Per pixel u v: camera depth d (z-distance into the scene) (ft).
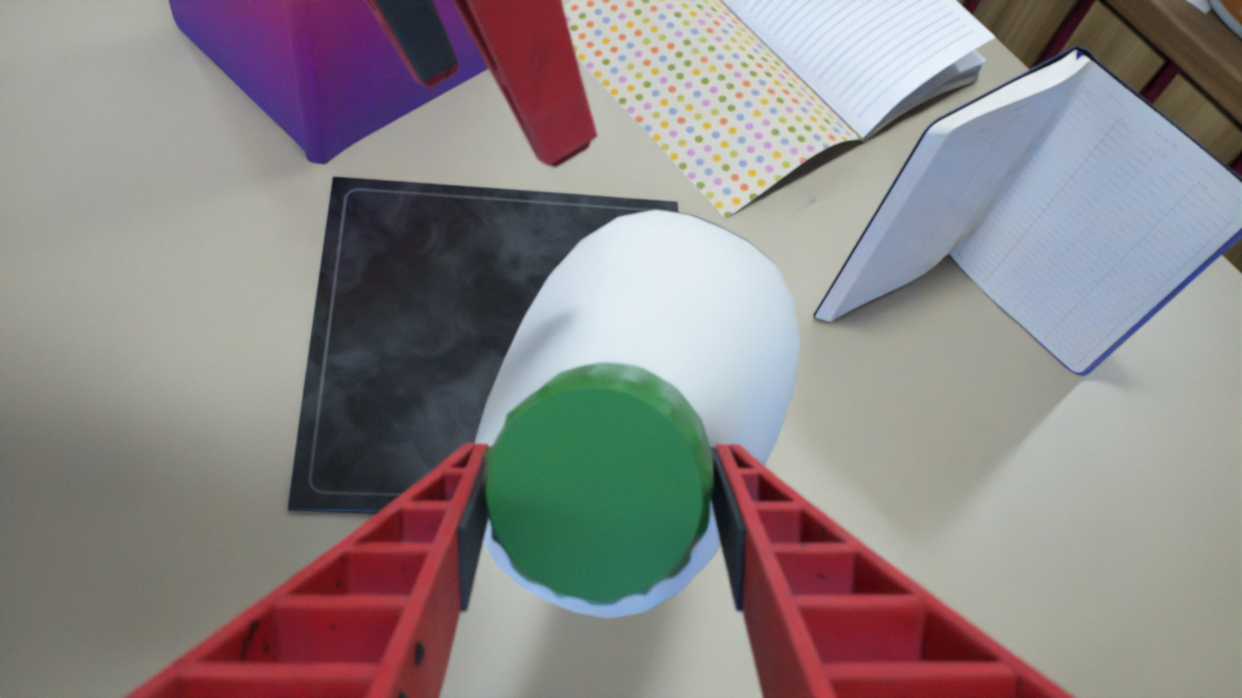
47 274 1.868
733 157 2.253
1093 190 1.876
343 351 1.877
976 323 2.169
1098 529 1.959
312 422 1.795
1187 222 1.765
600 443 0.470
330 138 2.058
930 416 2.028
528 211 2.111
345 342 1.887
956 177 1.813
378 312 1.931
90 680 1.533
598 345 0.571
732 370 0.589
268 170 2.069
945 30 2.393
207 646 0.326
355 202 2.051
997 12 3.290
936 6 2.427
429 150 2.164
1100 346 2.047
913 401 2.040
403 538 0.463
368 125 2.133
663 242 0.632
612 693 1.653
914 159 1.670
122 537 1.649
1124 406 2.121
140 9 2.235
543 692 1.636
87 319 1.836
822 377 2.033
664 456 0.468
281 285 1.938
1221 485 2.059
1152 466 2.055
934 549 1.880
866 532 1.875
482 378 1.896
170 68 2.163
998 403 2.072
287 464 1.759
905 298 2.171
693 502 0.468
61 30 2.168
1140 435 2.090
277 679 0.310
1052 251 2.018
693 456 0.466
